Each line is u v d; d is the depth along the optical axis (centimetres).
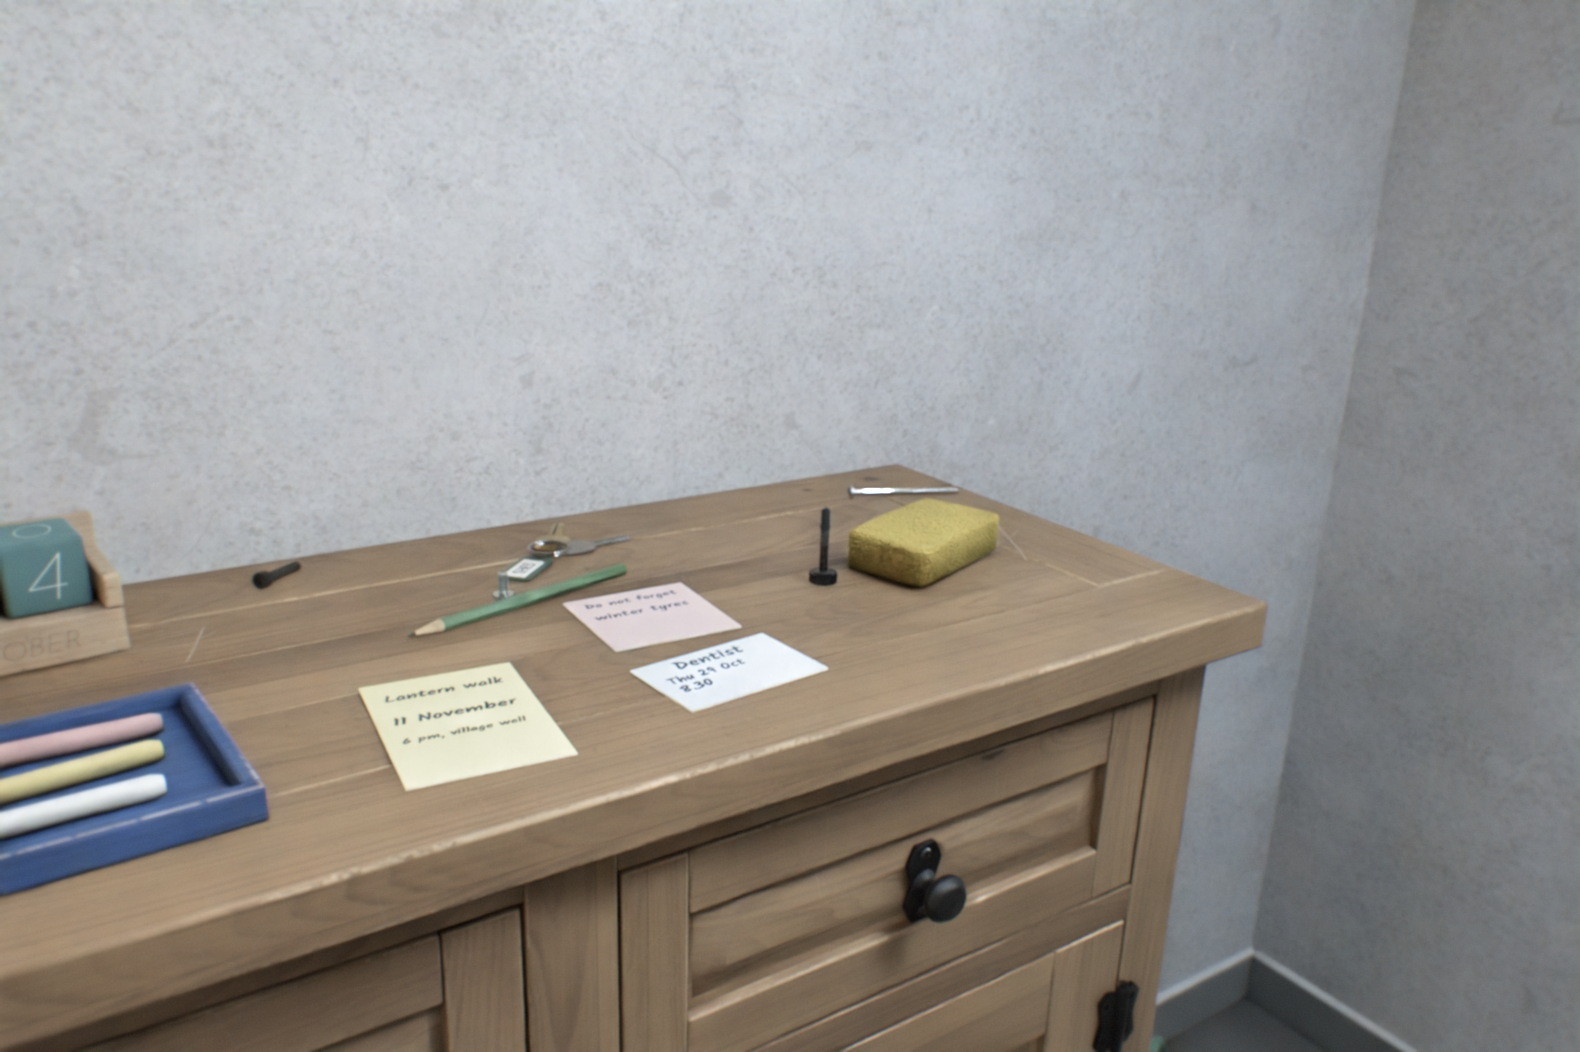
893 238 100.4
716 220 91.0
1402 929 147.2
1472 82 126.4
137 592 71.8
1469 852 139.0
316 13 72.5
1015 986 76.4
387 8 74.6
